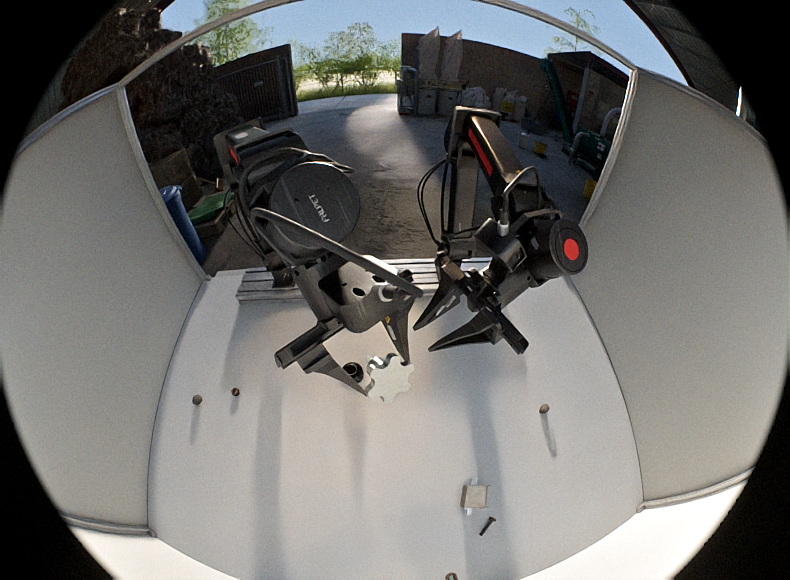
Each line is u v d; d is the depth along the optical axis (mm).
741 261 118
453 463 426
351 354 594
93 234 266
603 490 315
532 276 283
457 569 261
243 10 189
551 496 344
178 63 1781
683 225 277
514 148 3914
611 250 546
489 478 396
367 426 482
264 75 5002
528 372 551
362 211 2257
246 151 178
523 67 5150
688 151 200
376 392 256
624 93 3674
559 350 585
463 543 303
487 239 228
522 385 531
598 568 121
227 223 2242
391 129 4320
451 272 298
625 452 362
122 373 342
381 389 259
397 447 453
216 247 1988
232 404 489
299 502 361
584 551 210
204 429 435
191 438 412
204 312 663
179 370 527
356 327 160
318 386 538
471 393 527
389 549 302
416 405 513
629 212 452
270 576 222
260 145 184
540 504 337
